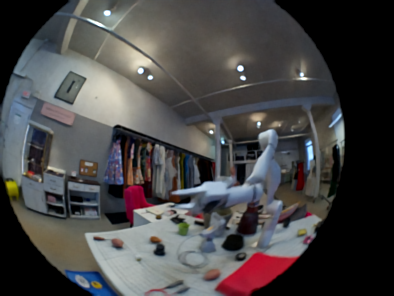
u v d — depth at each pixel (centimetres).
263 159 35.7
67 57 130.8
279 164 637.6
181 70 269.3
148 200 324.7
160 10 96.2
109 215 199.3
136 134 312.9
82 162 188.7
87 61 188.1
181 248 43.6
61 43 75.2
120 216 212.6
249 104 358.9
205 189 26.0
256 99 317.7
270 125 477.9
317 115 172.2
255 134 651.4
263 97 293.0
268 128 520.0
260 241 27.0
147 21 122.6
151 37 166.9
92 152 213.7
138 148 270.2
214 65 232.2
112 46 175.8
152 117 384.6
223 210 72.8
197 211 29.3
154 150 327.9
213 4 65.7
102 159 232.5
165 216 130.2
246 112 367.3
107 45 168.4
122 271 16.8
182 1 71.8
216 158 410.5
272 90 241.0
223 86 304.4
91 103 215.9
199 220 87.6
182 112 509.8
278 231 29.3
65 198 133.9
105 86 246.0
